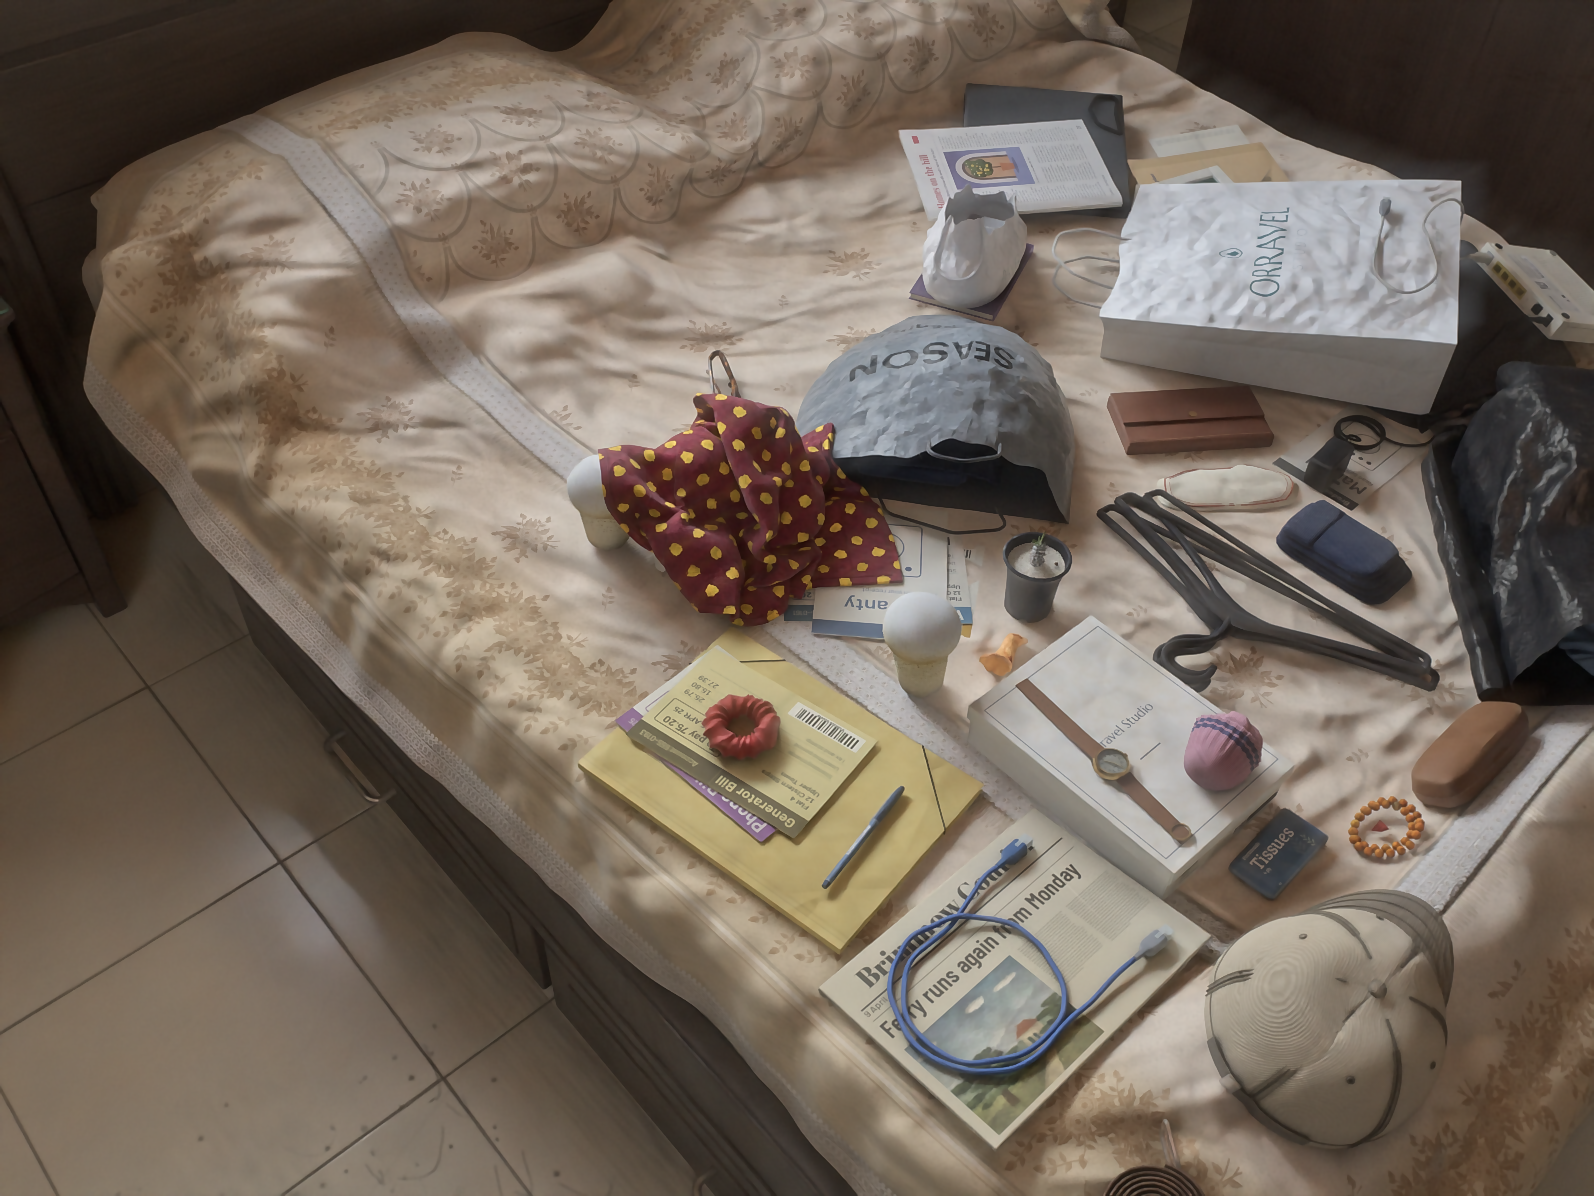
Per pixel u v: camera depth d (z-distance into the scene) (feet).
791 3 7.556
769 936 4.370
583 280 6.364
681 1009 4.740
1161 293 6.111
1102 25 8.011
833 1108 4.168
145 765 6.731
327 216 6.104
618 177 6.710
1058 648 4.948
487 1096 5.689
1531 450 5.226
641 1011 4.929
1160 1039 4.075
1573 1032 4.334
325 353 5.938
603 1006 5.246
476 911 6.251
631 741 4.816
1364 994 3.808
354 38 7.248
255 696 7.026
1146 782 4.574
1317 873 4.574
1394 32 8.461
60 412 7.219
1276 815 4.682
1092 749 4.634
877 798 4.695
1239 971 3.983
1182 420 5.992
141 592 7.476
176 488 6.088
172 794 6.624
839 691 5.044
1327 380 6.117
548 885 4.975
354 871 6.372
